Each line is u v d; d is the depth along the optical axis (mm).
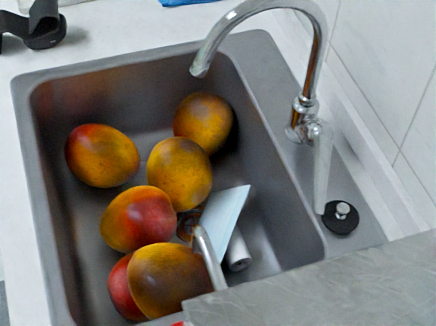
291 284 538
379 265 553
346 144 1033
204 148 1182
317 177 914
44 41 1129
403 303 531
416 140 863
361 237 917
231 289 533
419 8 785
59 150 1230
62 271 874
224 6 1250
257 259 1113
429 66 793
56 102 1145
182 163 1077
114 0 1247
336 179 983
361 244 910
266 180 1101
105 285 1068
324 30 853
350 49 991
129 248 1038
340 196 963
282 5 792
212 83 1233
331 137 942
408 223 901
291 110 994
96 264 1093
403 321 521
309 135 949
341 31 1007
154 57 1144
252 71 1131
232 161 1244
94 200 1179
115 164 1121
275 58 1155
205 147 1179
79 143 1120
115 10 1227
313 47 884
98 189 1195
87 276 1075
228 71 1182
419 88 827
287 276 543
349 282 542
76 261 1084
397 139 913
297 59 1159
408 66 840
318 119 962
